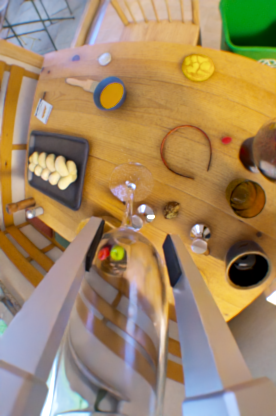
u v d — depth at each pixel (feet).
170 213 1.303
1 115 2.530
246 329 1.962
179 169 1.216
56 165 1.532
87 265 0.200
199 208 1.231
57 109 1.588
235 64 0.727
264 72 0.646
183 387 1.684
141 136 1.272
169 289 1.573
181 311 0.164
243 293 1.212
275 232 0.957
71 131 1.587
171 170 1.219
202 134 1.046
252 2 0.738
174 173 1.245
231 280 1.017
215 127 0.983
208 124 1.000
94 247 0.212
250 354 1.479
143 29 1.540
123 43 1.018
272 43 1.219
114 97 1.190
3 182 3.296
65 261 0.164
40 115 1.721
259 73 0.668
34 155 1.723
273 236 0.972
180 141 1.142
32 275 2.963
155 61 0.984
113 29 2.815
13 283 2.698
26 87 2.648
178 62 0.913
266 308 1.814
